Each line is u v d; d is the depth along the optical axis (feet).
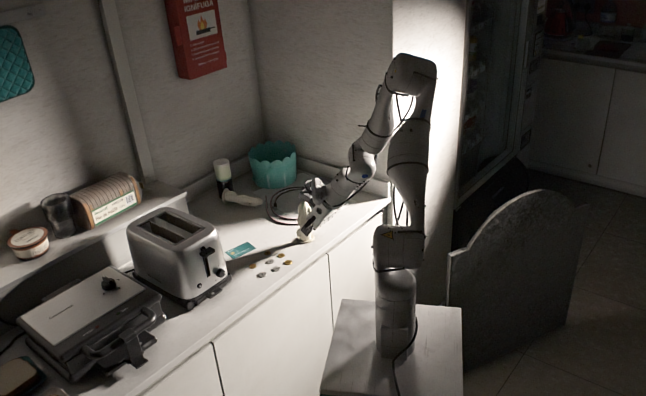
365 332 4.561
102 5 5.339
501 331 8.005
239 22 6.819
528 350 8.325
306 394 6.553
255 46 7.080
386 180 6.646
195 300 5.085
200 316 5.030
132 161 6.176
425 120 4.133
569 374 7.872
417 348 4.376
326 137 6.976
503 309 7.793
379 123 4.640
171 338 4.806
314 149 7.203
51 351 4.268
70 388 4.369
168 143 6.486
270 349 5.734
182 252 4.854
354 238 6.440
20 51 4.845
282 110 7.268
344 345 4.449
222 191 6.833
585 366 7.976
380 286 3.971
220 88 6.867
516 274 7.585
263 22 6.819
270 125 7.540
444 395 3.968
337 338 4.521
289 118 7.249
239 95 7.142
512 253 7.336
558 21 12.100
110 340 4.510
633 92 11.014
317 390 6.732
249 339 5.413
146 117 6.162
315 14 6.272
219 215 6.557
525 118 9.903
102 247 5.521
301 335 6.120
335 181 5.291
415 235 3.812
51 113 5.321
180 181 6.776
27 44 4.963
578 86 11.658
